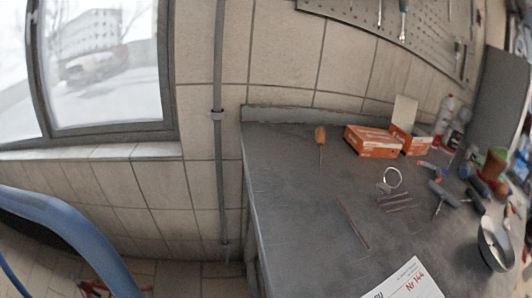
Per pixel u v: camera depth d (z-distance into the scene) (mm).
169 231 765
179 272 869
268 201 264
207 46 401
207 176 621
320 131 426
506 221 162
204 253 912
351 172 343
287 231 221
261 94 497
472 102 632
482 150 610
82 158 488
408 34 405
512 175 1220
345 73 492
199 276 872
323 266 179
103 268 91
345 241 209
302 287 158
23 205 63
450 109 431
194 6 337
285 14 381
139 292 120
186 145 544
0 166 333
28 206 65
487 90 507
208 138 544
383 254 187
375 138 397
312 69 475
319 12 367
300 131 485
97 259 89
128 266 811
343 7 360
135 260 860
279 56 444
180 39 377
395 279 153
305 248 200
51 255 614
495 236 137
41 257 549
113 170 541
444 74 523
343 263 181
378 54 464
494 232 144
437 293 118
